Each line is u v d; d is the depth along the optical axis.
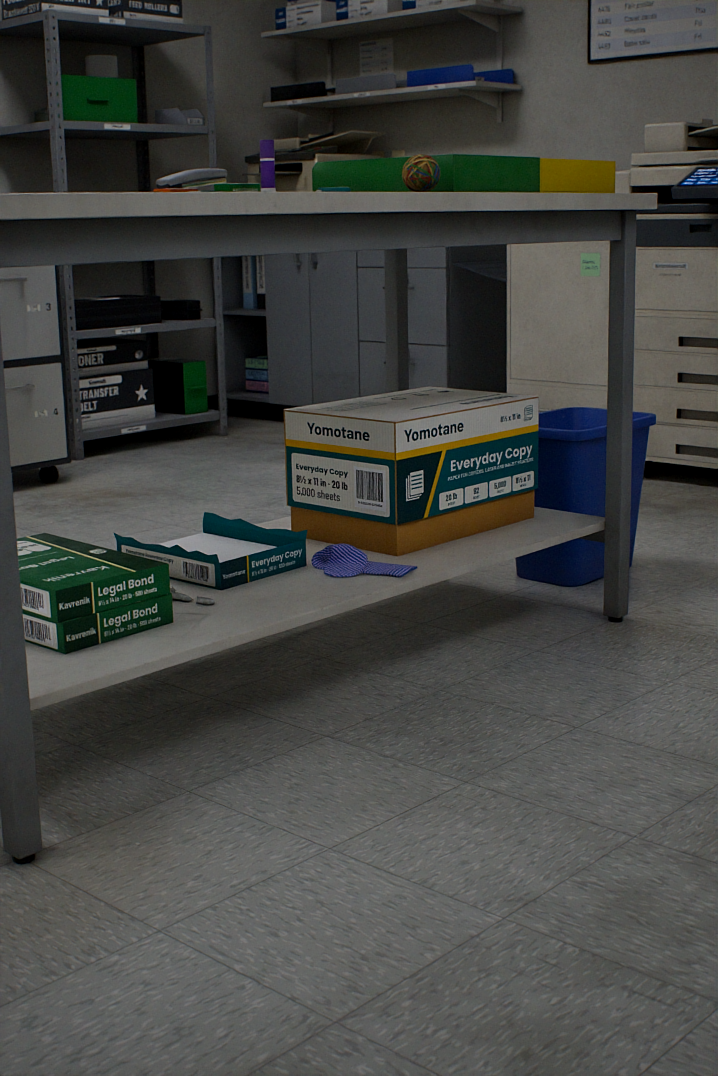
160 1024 1.492
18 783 1.846
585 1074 1.387
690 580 3.269
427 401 2.853
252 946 1.654
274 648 2.818
